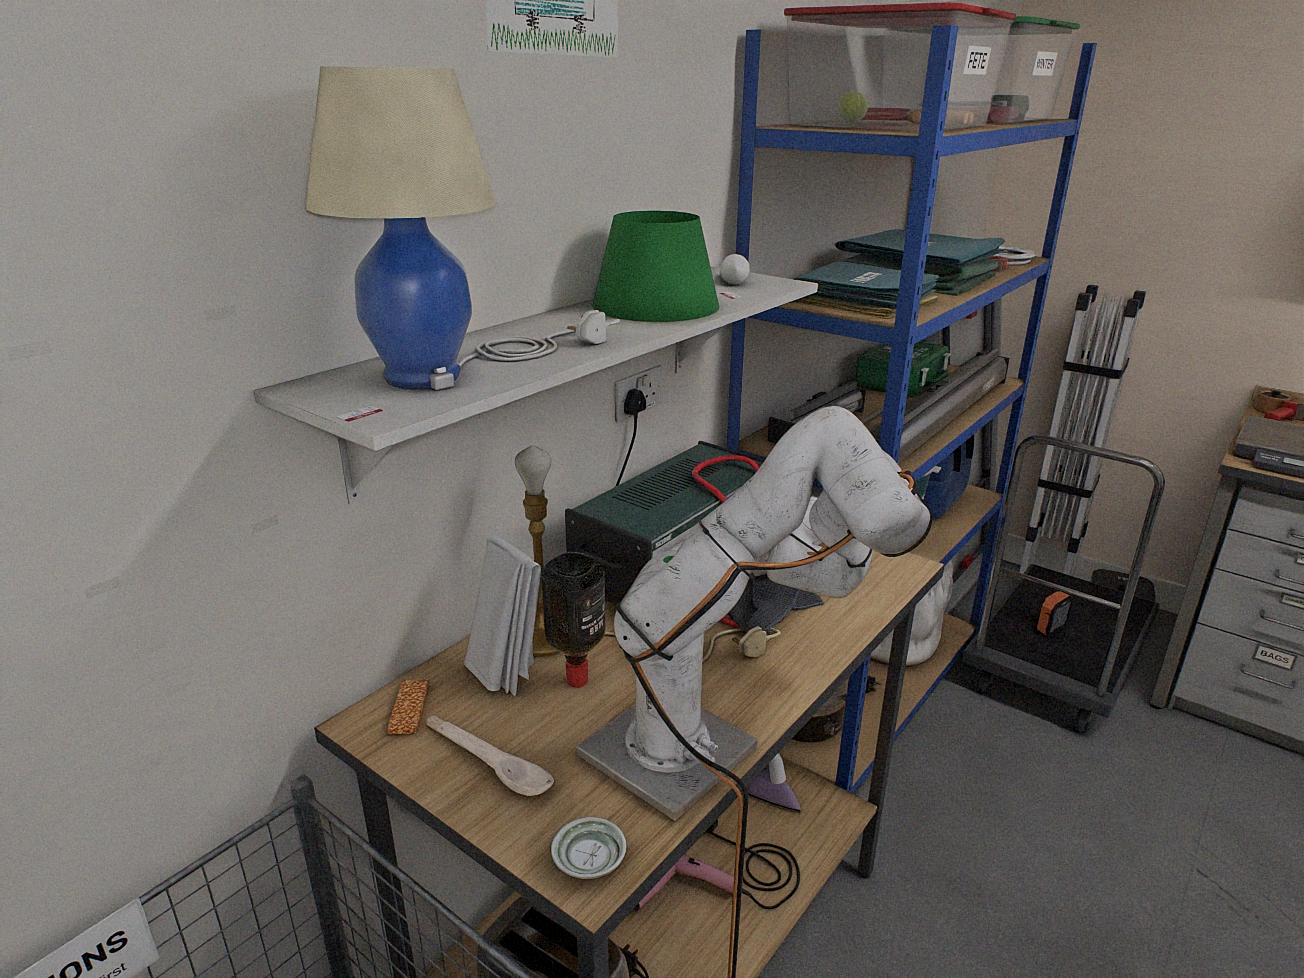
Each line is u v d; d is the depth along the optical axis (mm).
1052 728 2690
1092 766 2544
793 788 2117
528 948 1537
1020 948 2010
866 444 1041
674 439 1966
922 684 2689
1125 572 3333
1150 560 3279
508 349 1317
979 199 3110
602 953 1135
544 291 1515
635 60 1538
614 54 1492
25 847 1068
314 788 1408
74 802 1102
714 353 2001
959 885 2165
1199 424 3025
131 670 1114
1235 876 2198
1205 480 3072
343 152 978
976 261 2179
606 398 1732
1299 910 2109
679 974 1677
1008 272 2263
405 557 1428
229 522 1165
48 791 1072
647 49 1554
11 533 963
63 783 1084
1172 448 3103
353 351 1245
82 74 901
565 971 1488
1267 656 2529
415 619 1483
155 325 1024
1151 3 2715
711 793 1231
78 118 908
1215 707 2669
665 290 1460
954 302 1958
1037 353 3279
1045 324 3227
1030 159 3072
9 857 1056
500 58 1309
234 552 1183
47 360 946
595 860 1114
